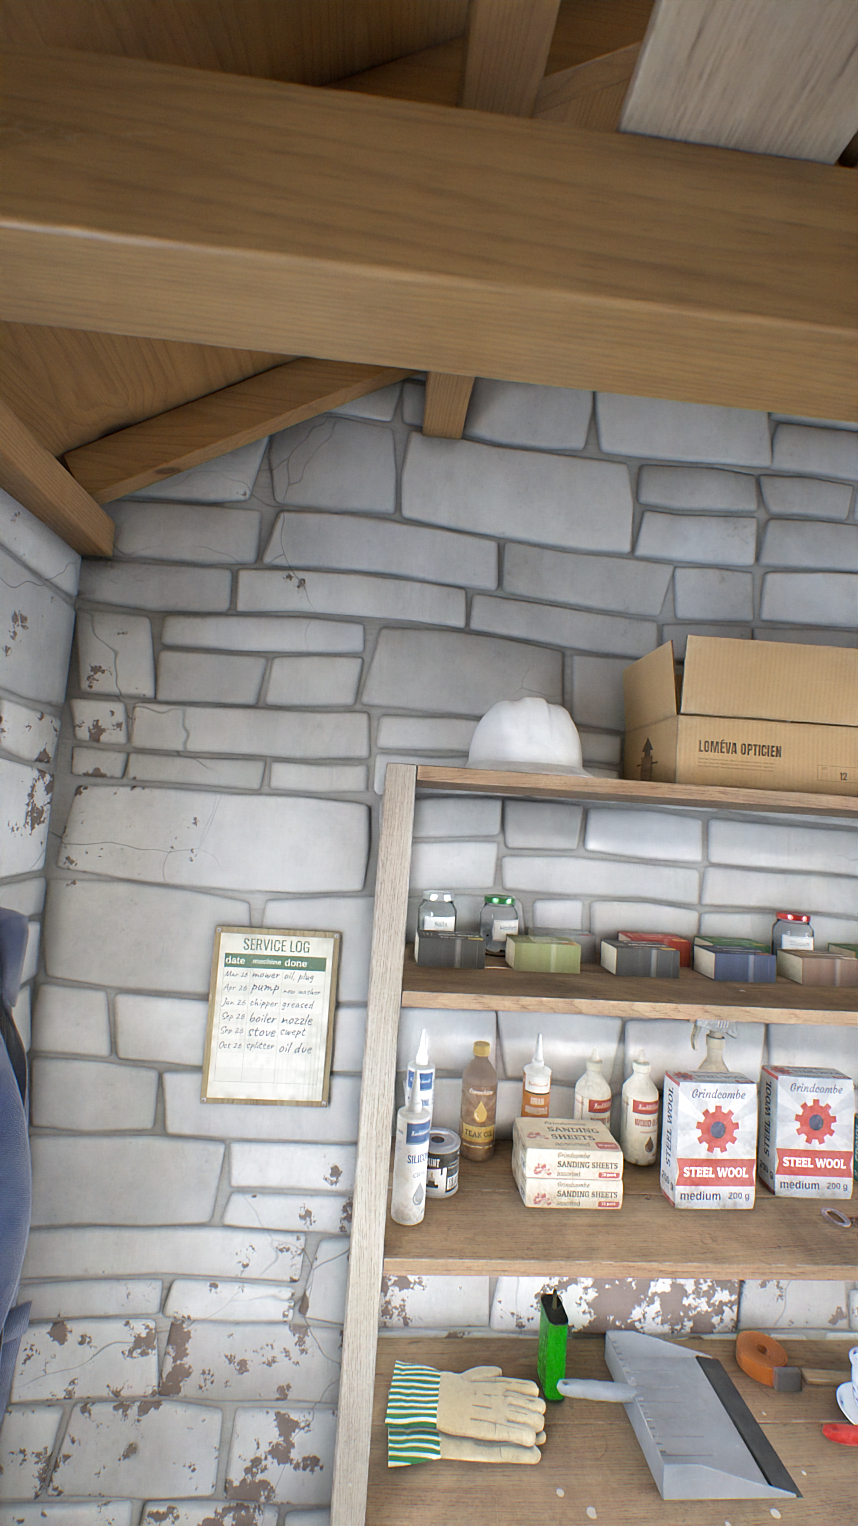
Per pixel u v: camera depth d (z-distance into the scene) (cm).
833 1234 101.3
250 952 122.3
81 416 112.4
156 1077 121.2
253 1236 120.5
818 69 51.5
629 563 134.8
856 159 138.6
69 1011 120.4
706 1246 96.3
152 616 127.2
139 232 52.8
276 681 127.5
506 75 66.9
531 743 103.2
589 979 105.3
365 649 130.2
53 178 52.5
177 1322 119.1
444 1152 104.4
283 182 54.1
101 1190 118.7
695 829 132.6
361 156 54.8
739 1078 109.9
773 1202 109.0
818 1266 93.8
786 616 137.2
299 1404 120.2
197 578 127.2
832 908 133.2
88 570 125.5
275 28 72.6
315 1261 121.3
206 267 55.0
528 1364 116.4
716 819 132.9
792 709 103.4
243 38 72.1
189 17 68.2
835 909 133.2
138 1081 120.6
